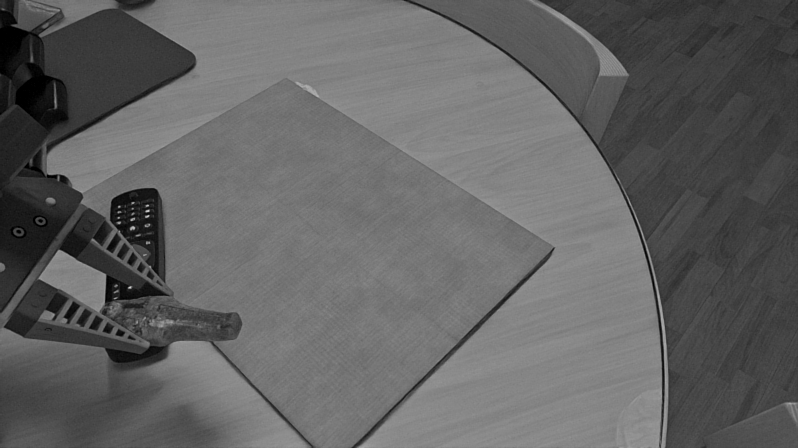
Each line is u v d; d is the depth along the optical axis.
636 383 0.520
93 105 0.774
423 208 0.643
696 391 1.309
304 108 0.758
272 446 0.491
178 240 0.621
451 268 0.590
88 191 0.670
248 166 0.691
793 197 1.674
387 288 0.577
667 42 2.181
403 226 0.627
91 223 0.390
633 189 1.707
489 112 0.763
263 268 0.595
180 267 0.598
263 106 0.763
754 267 1.521
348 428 0.488
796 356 1.359
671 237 1.590
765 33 2.205
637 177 1.738
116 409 0.515
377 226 0.628
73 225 0.388
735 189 1.699
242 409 0.512
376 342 0.539
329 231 0.625
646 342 0.546
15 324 0.340
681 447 1.231
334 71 0.828
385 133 0.741
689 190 1.700
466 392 0.518
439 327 0.547
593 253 0.613
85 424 0.507
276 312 0.562
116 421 0.508
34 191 0.370
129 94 0.788
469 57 0.843
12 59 0.692
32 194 0.369
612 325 0.558
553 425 0.497
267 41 0.880
